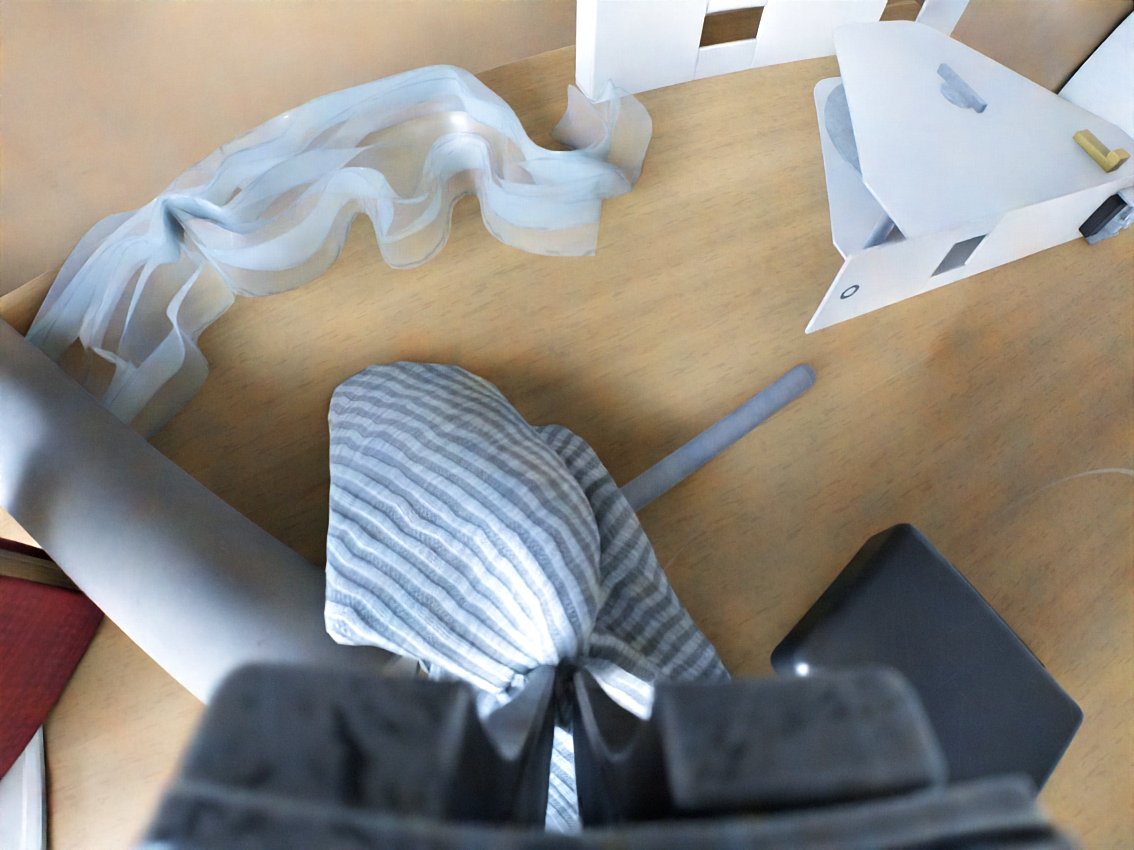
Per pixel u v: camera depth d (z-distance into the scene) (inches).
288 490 7.69
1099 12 19.16
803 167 9.76
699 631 6.64
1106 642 6.81
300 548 7.42
